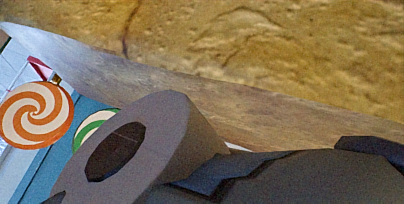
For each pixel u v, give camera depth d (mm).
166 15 115
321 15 95
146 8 119
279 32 97
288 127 110
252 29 101
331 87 85
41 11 128
